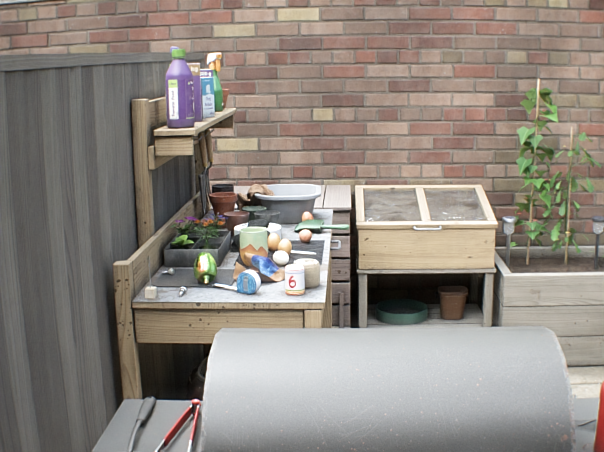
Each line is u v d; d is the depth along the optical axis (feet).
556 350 4.484
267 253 8.256
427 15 13.775
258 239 8.127
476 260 12.818
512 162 14.201
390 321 13.521
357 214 13.155
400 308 14.289
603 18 13.590
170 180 9.903
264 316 7.144
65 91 6.068
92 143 6.770
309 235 9.158
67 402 6.087
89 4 14.053
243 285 7.302
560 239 14.424
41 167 5.581
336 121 14.251
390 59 13.965
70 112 6.173
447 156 14.247
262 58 14.089
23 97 5.214
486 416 4.220
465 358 4.456
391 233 12.808
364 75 14.062
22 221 5.255
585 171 14.154
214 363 4.515
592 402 5.282
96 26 14.128
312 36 13.976
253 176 14.518
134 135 8.010
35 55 5.402
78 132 6.408
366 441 4.207
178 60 8.022
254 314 7.145
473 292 14.476
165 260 8.285
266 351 4.599
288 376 4.430
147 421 5.201
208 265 7.567
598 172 14.140
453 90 14.008
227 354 4.579
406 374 4.401
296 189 11.019
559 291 12.542
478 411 4.234
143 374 8.449
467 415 4.229
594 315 12.588
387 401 4.287
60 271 5.986
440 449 4.172
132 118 7.977
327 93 14.162
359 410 4.276
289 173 14.467
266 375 4.442
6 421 4.886
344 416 4.268
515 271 13.459
